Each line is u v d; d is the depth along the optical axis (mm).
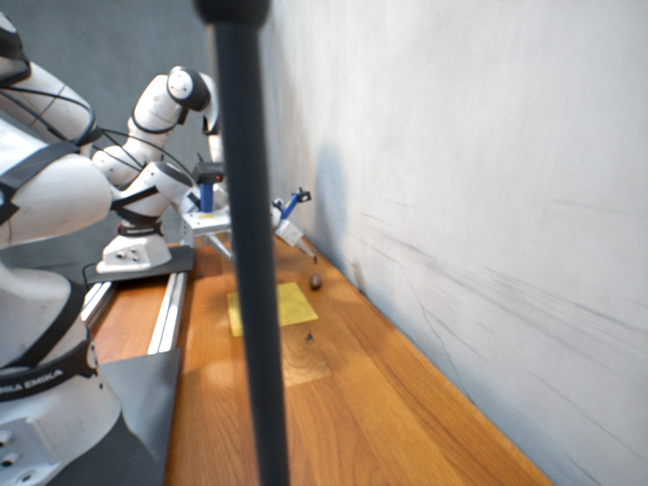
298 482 426
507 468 439
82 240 2798
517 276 482
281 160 1943
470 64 517
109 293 940
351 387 588
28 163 359
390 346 703
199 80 851
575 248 398
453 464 446
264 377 146
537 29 410
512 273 489
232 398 567
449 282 628
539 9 405
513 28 441
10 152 357
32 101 573
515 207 471
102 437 442
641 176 329
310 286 1001
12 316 354
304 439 487
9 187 334
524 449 507
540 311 453
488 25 477
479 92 507
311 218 1483
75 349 412
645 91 318
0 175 333
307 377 615
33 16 2296
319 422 516
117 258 1018
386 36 732
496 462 448
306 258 1242
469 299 582
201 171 717
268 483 167
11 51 490
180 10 2579
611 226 359
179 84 835
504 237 495
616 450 382
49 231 384
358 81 886
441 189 618
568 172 395
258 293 133
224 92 110
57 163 383
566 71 384
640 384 351
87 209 408
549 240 428
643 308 340
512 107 456
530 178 443
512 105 456
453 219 597
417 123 663
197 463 453
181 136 2835
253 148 116
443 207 619
